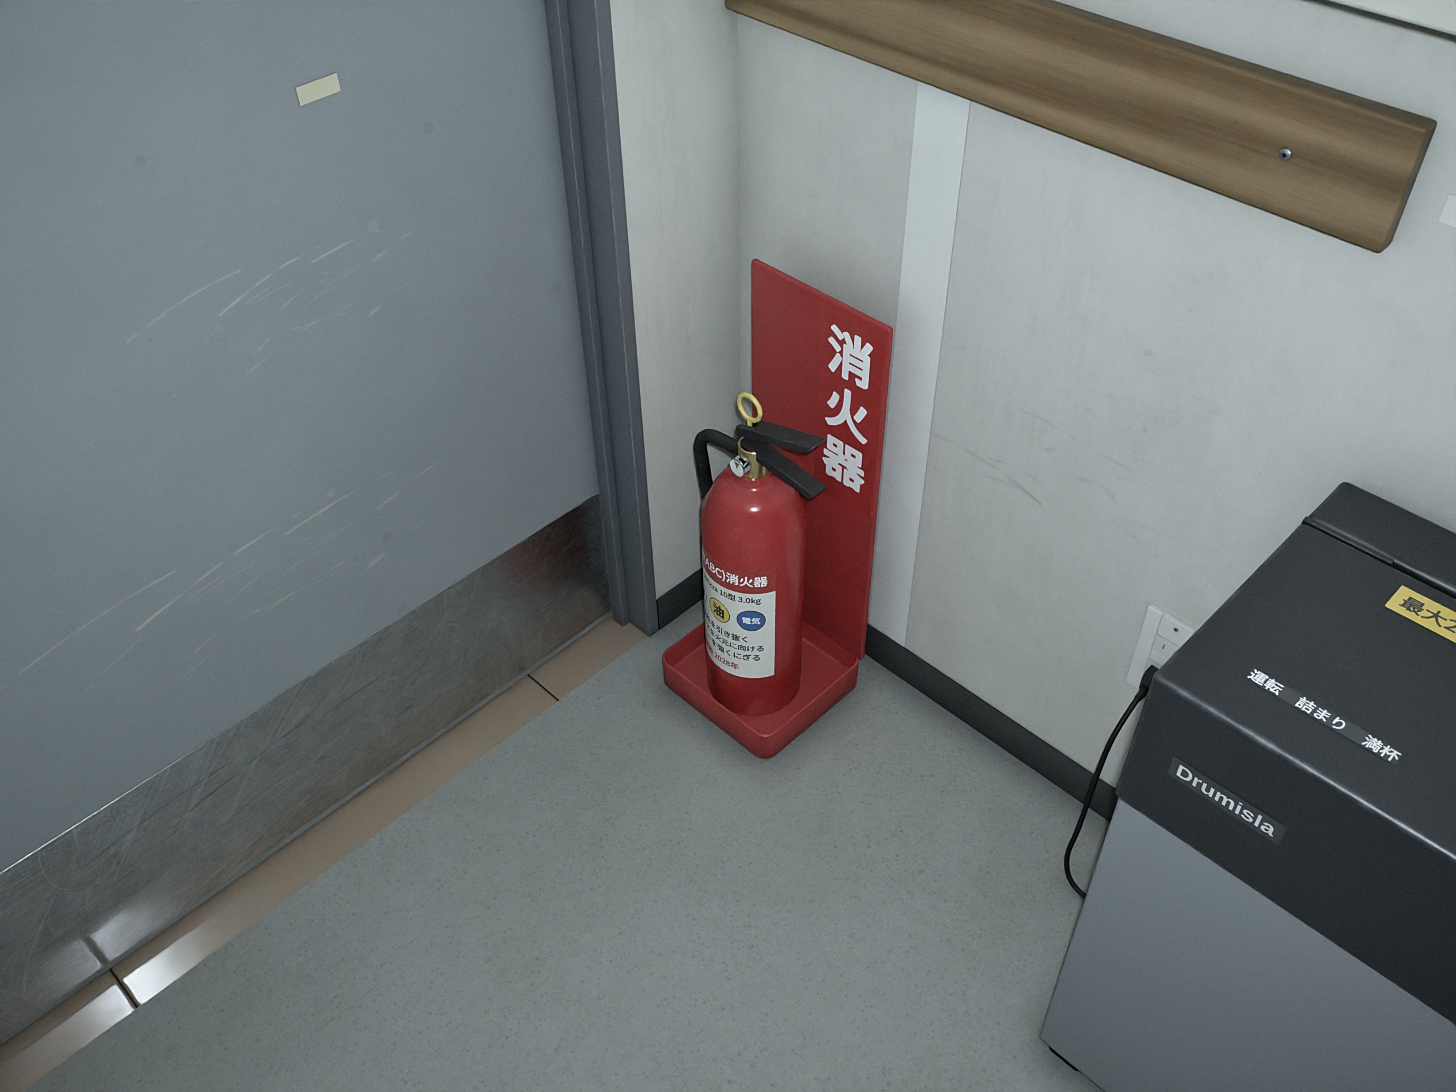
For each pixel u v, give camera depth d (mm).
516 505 1551
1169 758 960
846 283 1418
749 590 1509
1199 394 1158
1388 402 1032
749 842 1552
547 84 1275
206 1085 1350
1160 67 1005
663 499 1660
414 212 1235
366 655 1489
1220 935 1045
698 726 1680
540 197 1340
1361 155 928
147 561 1210
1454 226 926
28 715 1198
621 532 1692
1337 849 884
